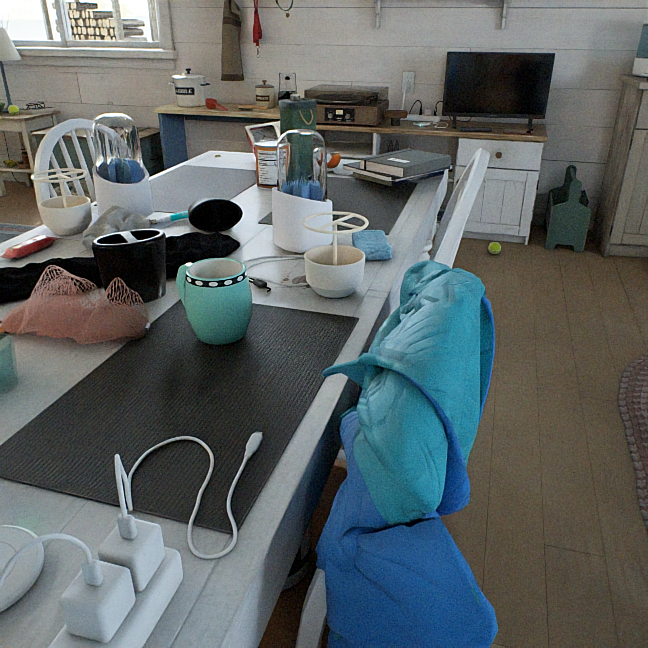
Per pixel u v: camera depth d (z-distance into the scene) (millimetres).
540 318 2615
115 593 415
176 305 968
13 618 470
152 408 716
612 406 2031
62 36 4129
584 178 3566
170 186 1627
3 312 948
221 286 802
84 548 401
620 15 3172
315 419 701
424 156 1665
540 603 1353
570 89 3384
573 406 2031
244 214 1410
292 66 3744
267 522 560
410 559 506
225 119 3985
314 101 1645
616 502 1633
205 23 3773
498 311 2674
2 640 454
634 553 1479
